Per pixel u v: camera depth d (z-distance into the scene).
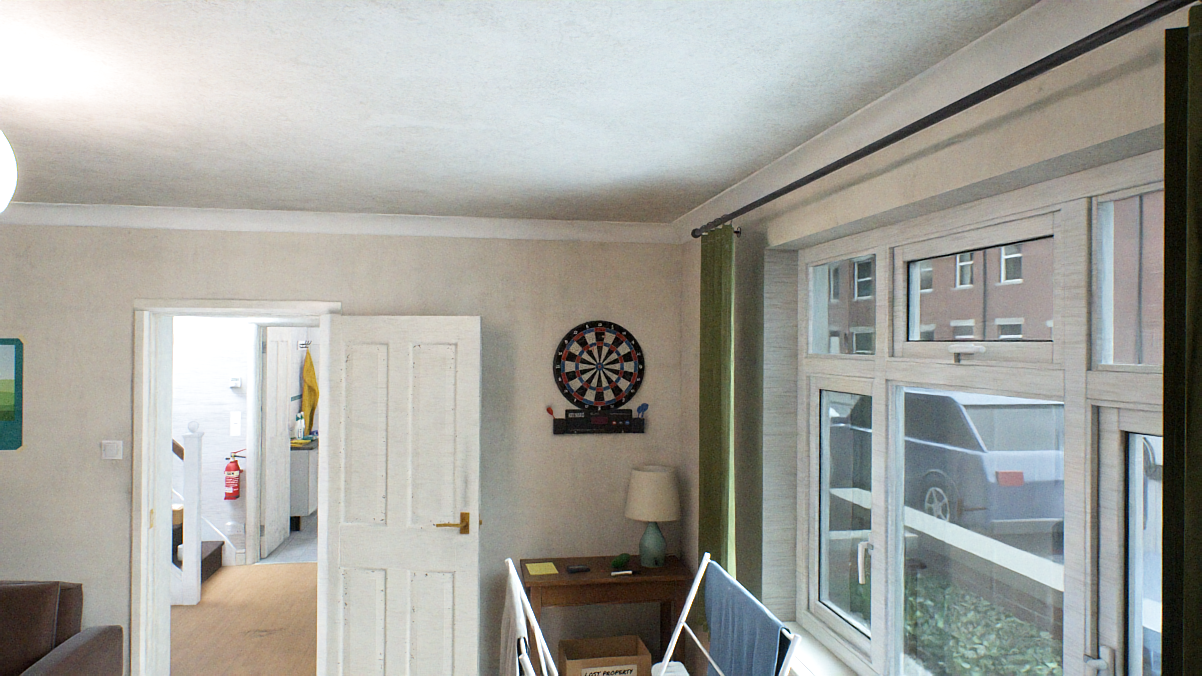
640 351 3.848
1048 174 1.547
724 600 1.823
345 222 3.628
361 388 3.540
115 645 3.337
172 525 5.846
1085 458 1.494
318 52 1.582
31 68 1.688
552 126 2.113
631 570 3.579
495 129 2.147
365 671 3.528
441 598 3.495
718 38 1.494
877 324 2.264
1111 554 1.454
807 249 2.744
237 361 6.268
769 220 2.759
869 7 1.351
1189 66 0.939
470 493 3.480
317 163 2.577
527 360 3.789
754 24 1.427
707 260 2.862
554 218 3.690
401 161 2.539
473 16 1.401
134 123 2.114
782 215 2.643
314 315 3.651
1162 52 1.185
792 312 2.821
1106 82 1.290
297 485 7.356
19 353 3.420
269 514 6.570
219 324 6.247
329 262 3.639
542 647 1.961
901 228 2.141
